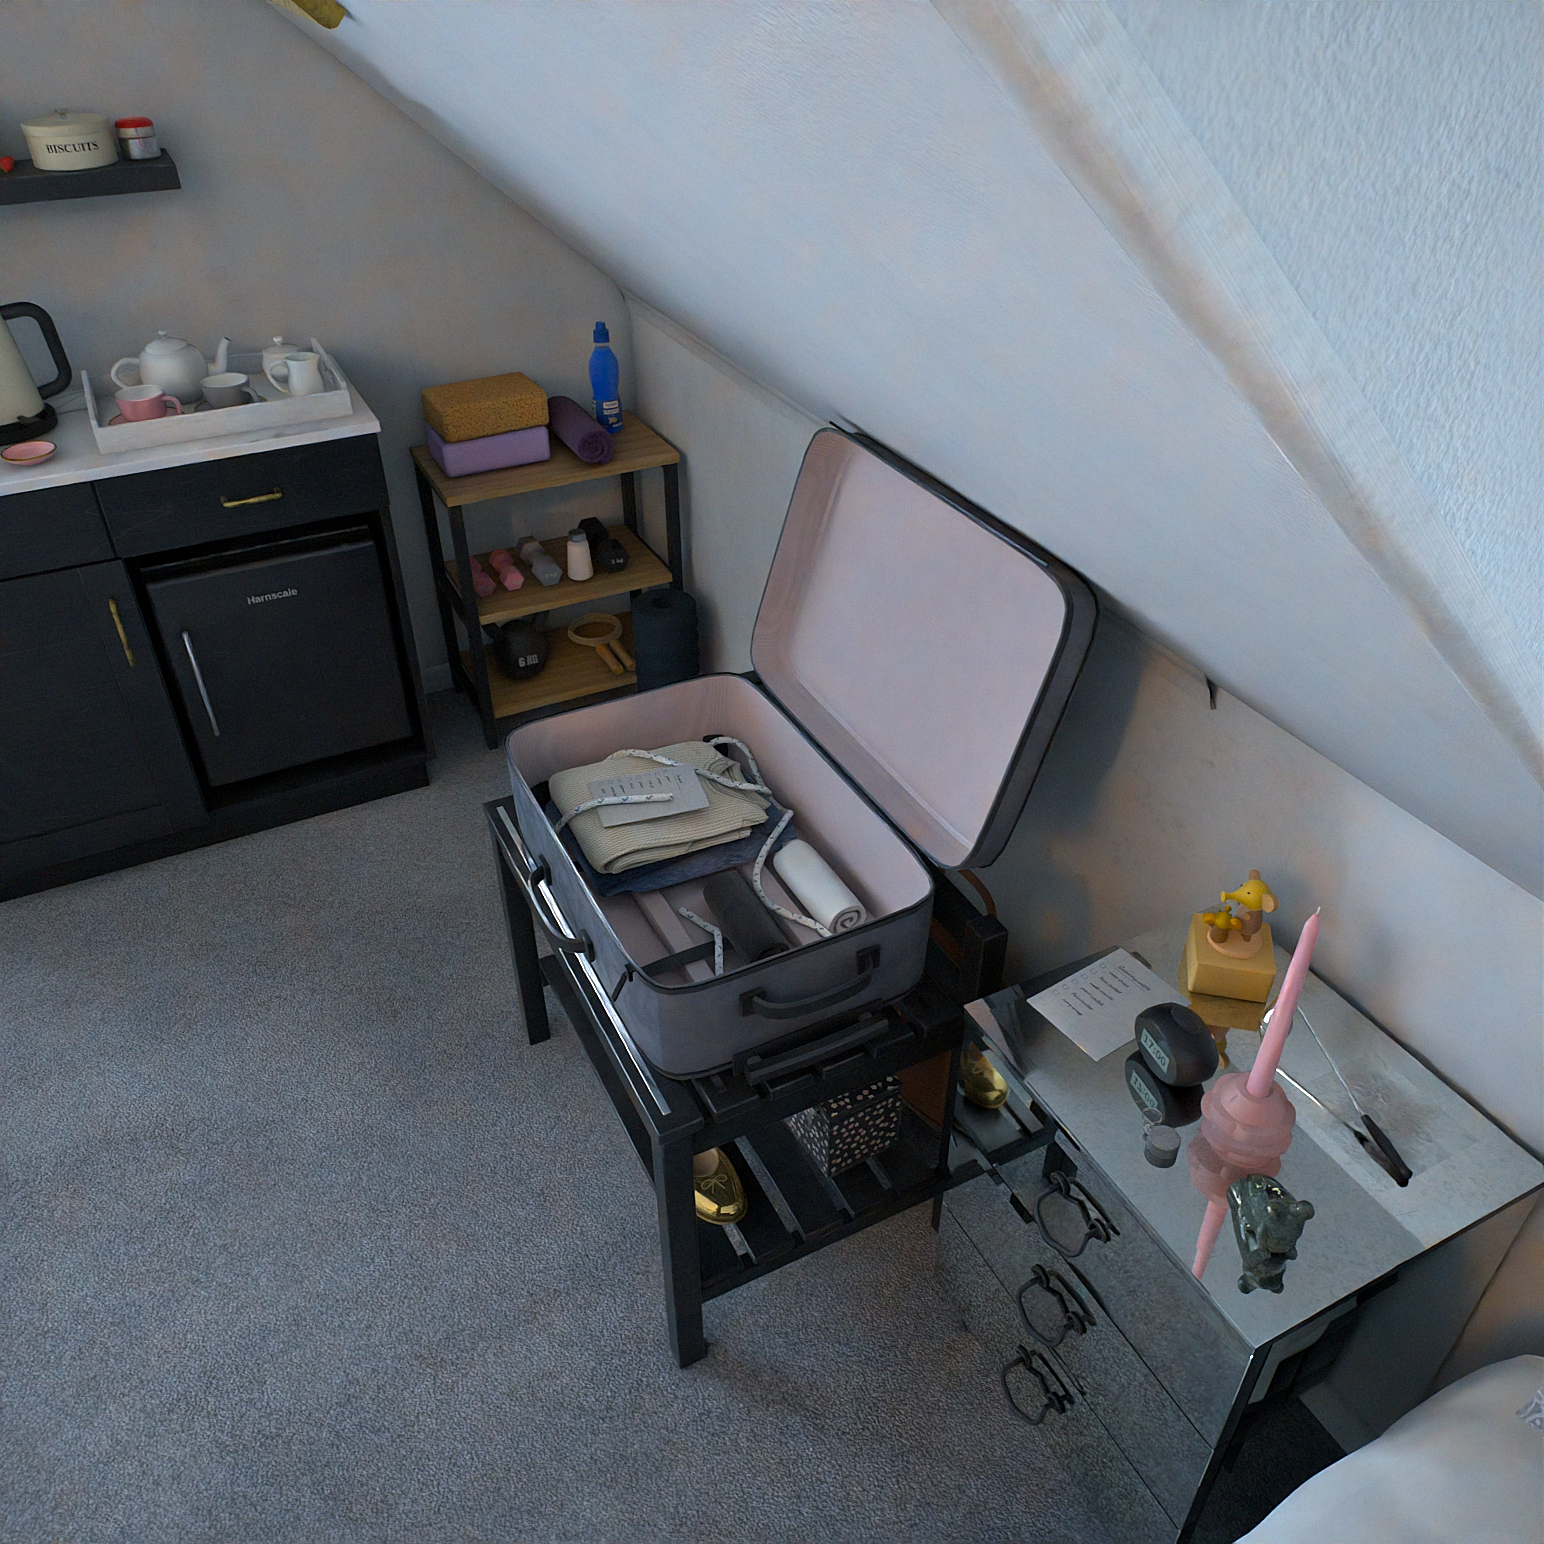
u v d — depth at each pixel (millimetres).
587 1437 1629
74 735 2315
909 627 1654
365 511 2352
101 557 2166
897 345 804
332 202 2444
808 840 1816
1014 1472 1592
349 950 2360
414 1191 1932
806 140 492
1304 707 1065
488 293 2668
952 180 409
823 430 1718
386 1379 1692
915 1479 1585
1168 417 494
